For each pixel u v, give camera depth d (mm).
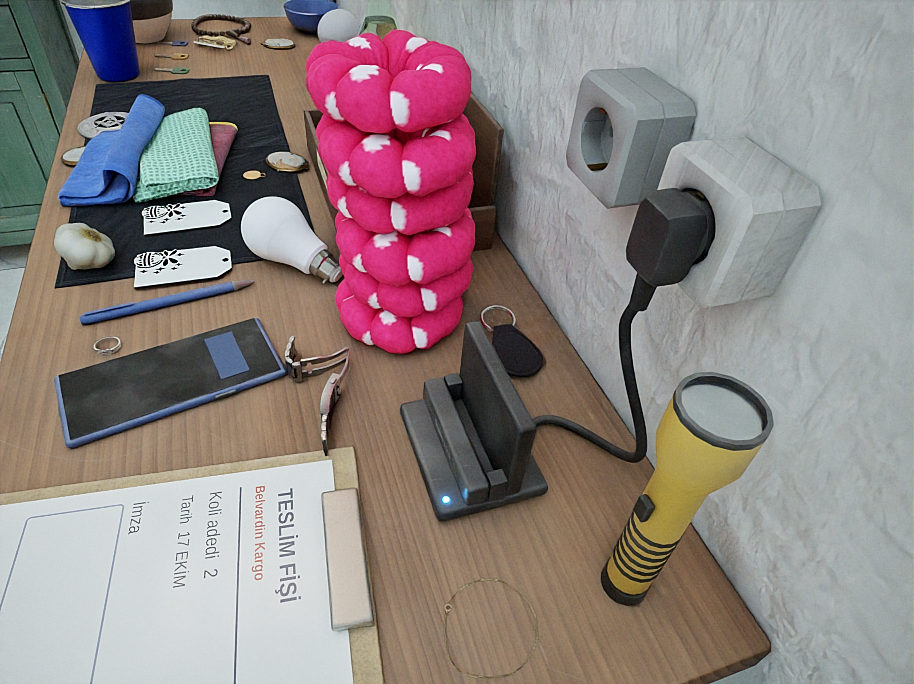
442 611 362
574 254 522
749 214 274
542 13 502
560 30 481
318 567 371
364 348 518
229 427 449
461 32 679
